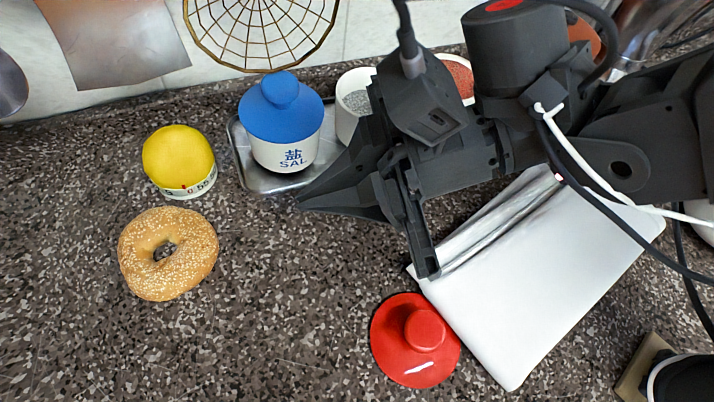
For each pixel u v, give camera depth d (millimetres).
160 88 397
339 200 285
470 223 374
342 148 432
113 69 286
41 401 280
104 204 367
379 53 466
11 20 292
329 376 317
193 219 344
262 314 335
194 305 332
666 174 190
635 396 324
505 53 216
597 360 348
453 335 337
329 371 319
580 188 228
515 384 305
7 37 300
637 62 453
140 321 319
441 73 216
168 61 300
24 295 315
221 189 391
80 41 258
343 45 436
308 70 434
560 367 342
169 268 319
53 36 306
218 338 321
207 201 383
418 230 270
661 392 298
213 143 418
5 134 347
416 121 203
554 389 331
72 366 293
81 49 263
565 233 346
